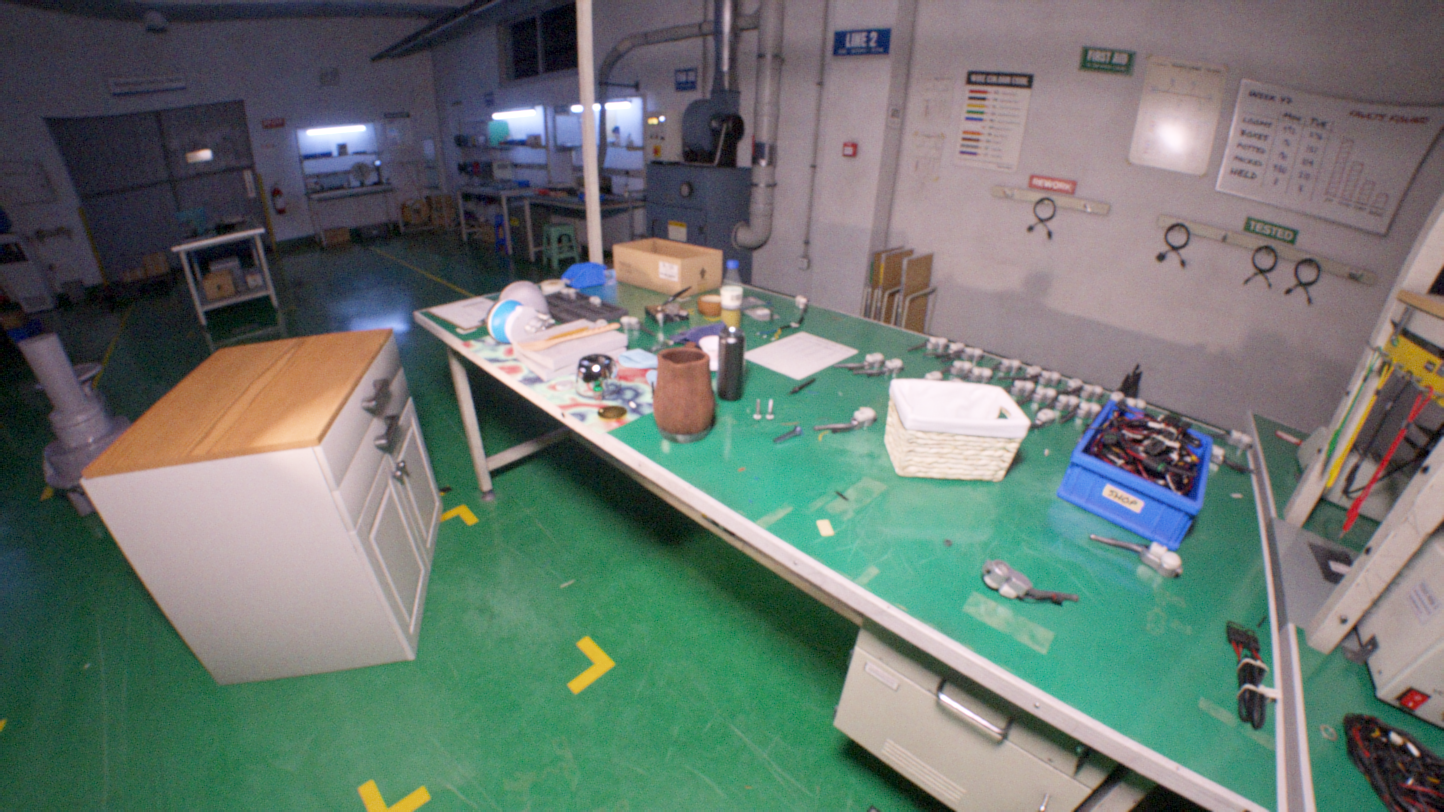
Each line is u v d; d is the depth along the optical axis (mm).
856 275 3680
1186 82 2180
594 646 1509
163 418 1071
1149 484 797
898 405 966
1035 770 674
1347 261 1922
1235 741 487
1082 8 2374
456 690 1339
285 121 6374
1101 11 2317
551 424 2659
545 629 1552
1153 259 2614
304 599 1197
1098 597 712
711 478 958
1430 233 575
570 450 2452
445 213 7816
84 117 4522
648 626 1587
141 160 5246
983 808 770
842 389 1316
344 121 7001
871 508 895
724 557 1872
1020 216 3040
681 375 979
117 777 928
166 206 5710
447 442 2463
